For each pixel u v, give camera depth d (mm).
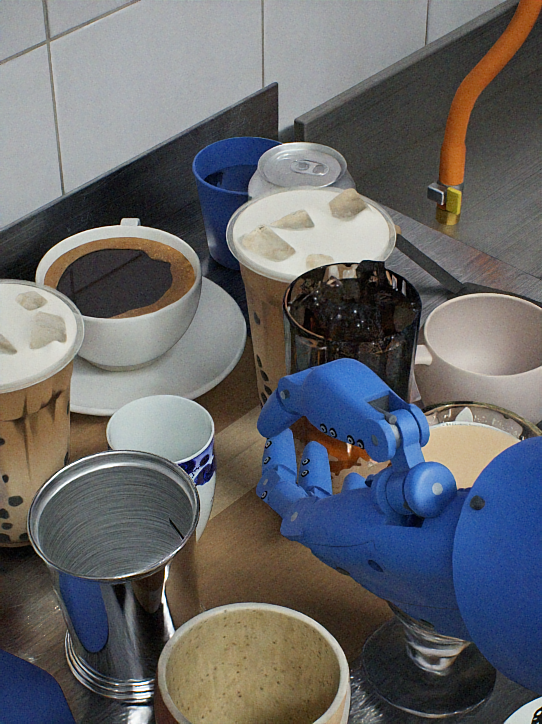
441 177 1218
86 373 986
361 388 526
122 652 776
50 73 1030
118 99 1086
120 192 1092
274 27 1179
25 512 861
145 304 963
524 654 451
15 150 1034
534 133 1346
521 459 483
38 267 976
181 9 1095
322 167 966
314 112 1217
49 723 787
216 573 862
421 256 1077
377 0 1261
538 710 728
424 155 1320
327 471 651
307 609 841
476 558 473
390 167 1306
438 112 1339
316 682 755
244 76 1177
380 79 1257
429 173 1298
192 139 1125
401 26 1301
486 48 1352
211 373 973
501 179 1290
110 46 1059
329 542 550
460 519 483
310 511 568
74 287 977
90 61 1051
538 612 437
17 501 853
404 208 1258
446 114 1350
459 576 477
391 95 1275
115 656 780
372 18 1266
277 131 1196
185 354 999
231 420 961
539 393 914
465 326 982
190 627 738
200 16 1113
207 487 834
